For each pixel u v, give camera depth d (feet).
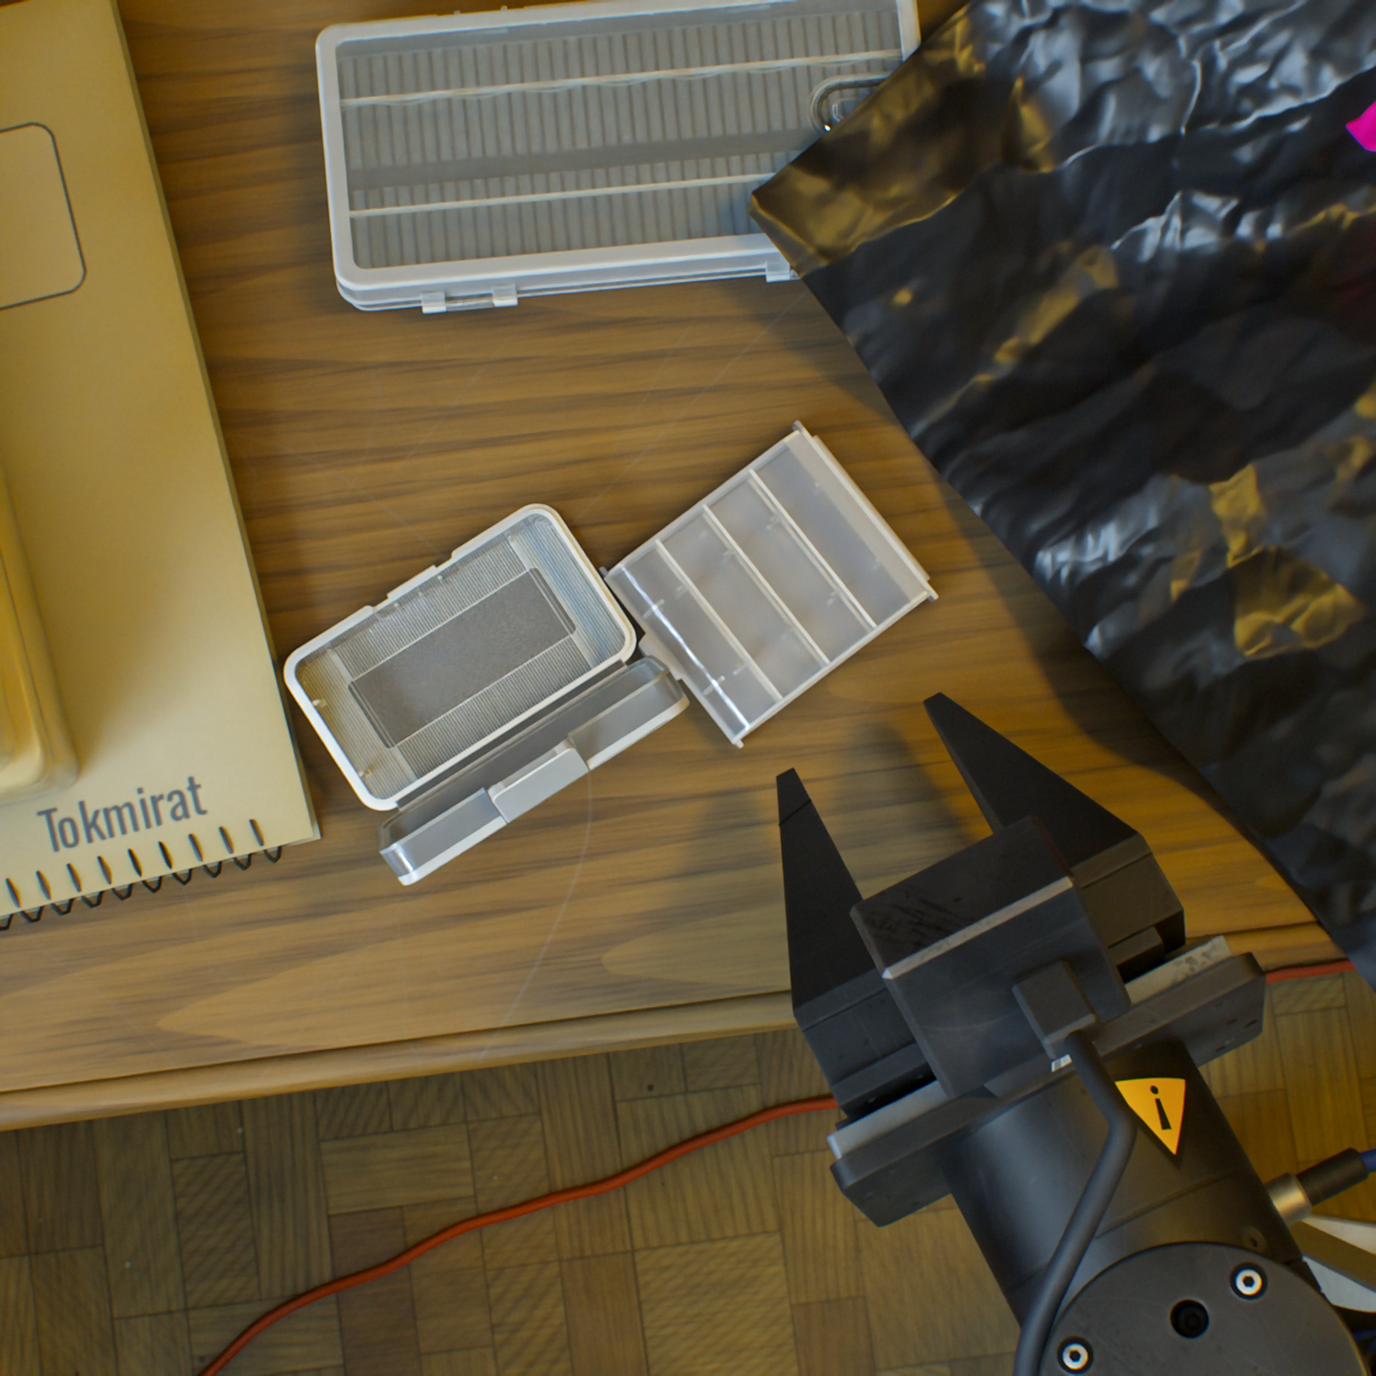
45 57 2.279
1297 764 2.206
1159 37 2.166
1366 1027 4.456
